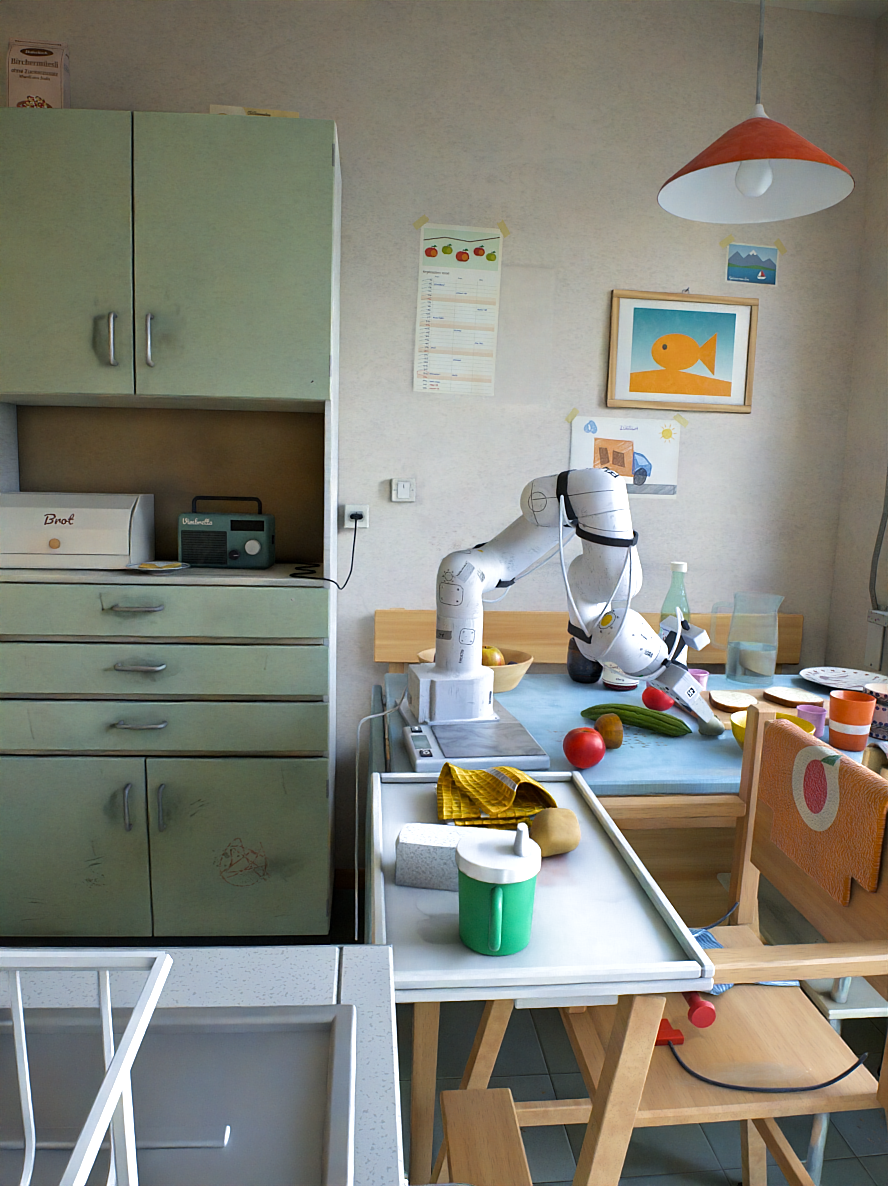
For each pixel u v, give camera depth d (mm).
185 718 1758
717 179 1383
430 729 1262
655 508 2155
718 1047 836
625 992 647
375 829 895
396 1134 310
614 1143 693
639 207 2030
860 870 790
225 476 2027
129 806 1777
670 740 1305
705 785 1133
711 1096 766
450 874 785
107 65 1871
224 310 1635
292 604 1740
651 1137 1390
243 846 1814
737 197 1413
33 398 1754
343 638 2136
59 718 1734
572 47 1956
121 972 407
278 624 1744
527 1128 1407
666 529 2166
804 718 1335
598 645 1214
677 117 2003
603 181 2013
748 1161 1220
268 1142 307
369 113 1940
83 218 1583
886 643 1988
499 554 1410
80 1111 318
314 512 2060
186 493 2025
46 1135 301
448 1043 1626
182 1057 352
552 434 2101
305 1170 295
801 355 2125
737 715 1294
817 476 2180
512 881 664
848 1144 1371
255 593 1729
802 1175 1041
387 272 2002
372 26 1909
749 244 2066
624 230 2036
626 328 2064
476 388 2063
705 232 2054
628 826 1187
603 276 2049
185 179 1589
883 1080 750
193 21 1872
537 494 1227
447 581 1326
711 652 2167
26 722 1729
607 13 1950
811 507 2192
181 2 1863
